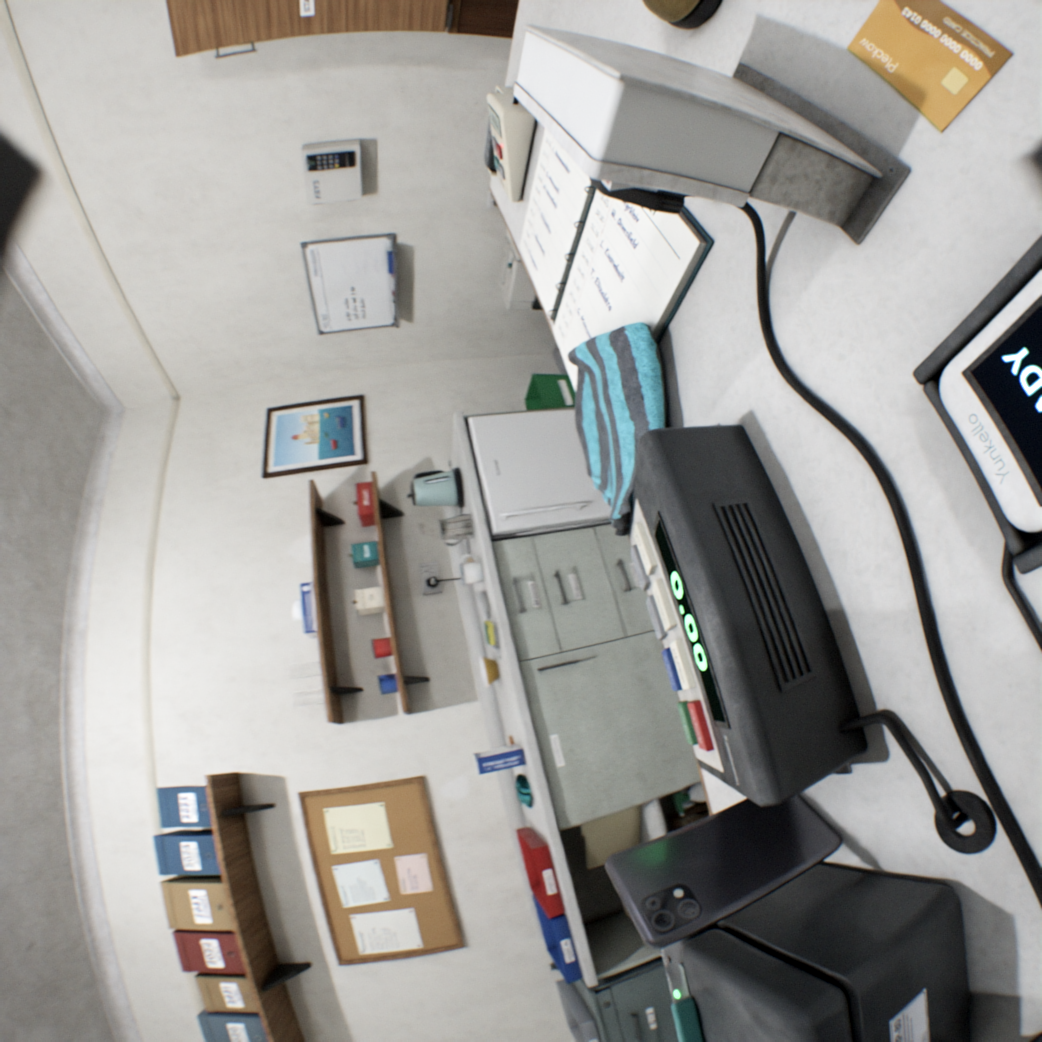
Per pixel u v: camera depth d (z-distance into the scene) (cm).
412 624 205.5
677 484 28.4
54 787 123.4
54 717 138.2
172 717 165.0
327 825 158.8
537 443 194.7
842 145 16.2
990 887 12.1
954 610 16.9
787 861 22.8
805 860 22.5
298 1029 110.8
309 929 137.0
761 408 29.7
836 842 23.0
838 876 21.5
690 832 26.8
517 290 207.4
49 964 74.5
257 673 182.7
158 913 122.8
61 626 158.6
